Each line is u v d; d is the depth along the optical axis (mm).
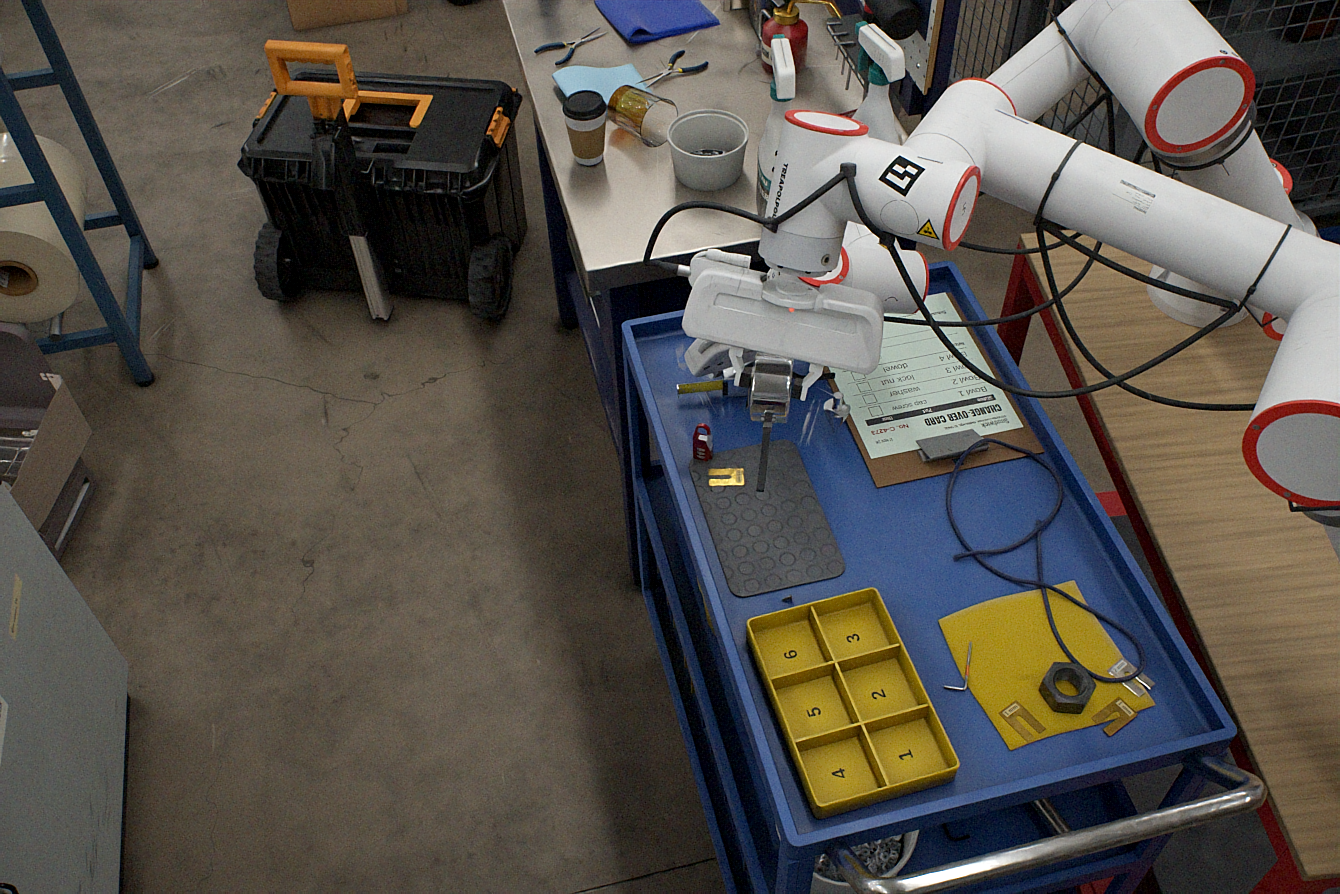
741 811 1623
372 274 2897
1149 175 1133
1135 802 1930
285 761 2285
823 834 1269
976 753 1356
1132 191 1125
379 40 3874
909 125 3517
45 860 1771
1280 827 1317
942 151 1130
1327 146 2910
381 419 2833
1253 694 1405
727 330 1256
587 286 1822
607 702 2348
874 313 1213
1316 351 1004
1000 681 1410
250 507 2675
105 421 2850
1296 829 1302
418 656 2424
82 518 2667
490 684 2379
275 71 2498
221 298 3113
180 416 2854
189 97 3695
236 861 2164
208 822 2212
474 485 2700
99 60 3838
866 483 1605
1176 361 1746
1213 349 1760
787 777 1343
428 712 2344
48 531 2543
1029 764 1346
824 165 1145
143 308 3096
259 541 2615
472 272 2896
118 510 2679
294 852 2172
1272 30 2885
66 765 1917
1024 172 1154
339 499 2684
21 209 2662
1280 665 1428
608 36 2201
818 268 1196
